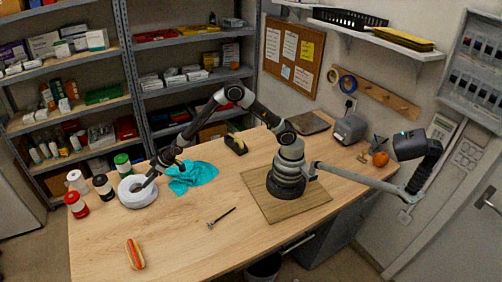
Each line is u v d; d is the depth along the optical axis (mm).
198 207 976
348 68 1366
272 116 827
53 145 1668
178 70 2235
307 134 1386
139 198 928
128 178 1011
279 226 913
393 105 1154
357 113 1411
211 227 883
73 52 1547
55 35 1440
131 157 2386
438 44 862
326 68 1522
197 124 809
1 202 1364
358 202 1196
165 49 2078
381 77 1188
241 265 807
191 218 930
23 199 1503
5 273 1300
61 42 1378
